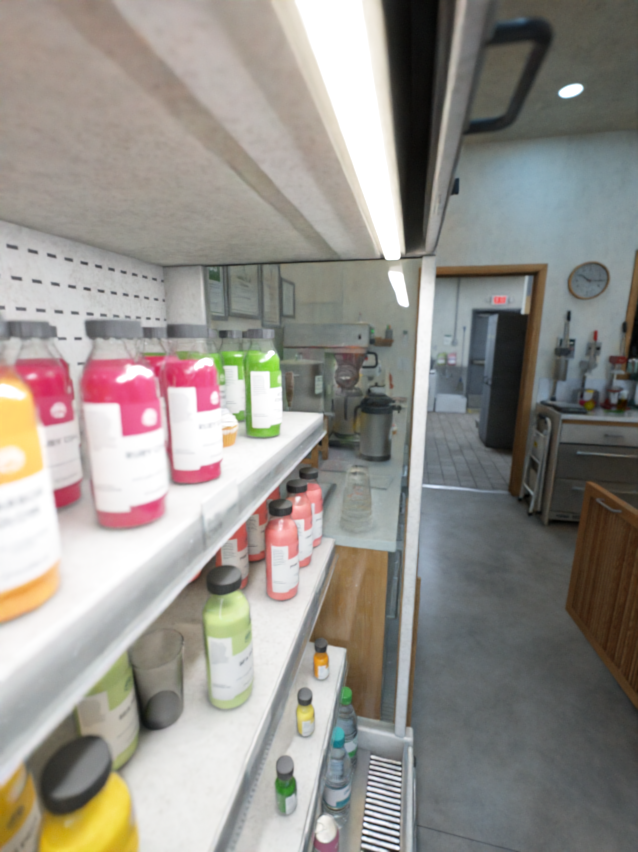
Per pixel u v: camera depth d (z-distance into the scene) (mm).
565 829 1182
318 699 784
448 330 8228
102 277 669
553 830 1180
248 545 756
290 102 243
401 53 319
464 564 2606
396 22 255
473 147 3246
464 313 8088
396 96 289
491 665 1794
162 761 403
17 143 301
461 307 8077
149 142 301
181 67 211
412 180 685
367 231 536
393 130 284
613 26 1991
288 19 183
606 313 3272
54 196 416
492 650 1881
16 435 198
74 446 353
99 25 187
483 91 2546
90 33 192
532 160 3170
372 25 187
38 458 213
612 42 2101
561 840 1155
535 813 1224
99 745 258
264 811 594
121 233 565
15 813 278
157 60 211
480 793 1280
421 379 752
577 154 3092
